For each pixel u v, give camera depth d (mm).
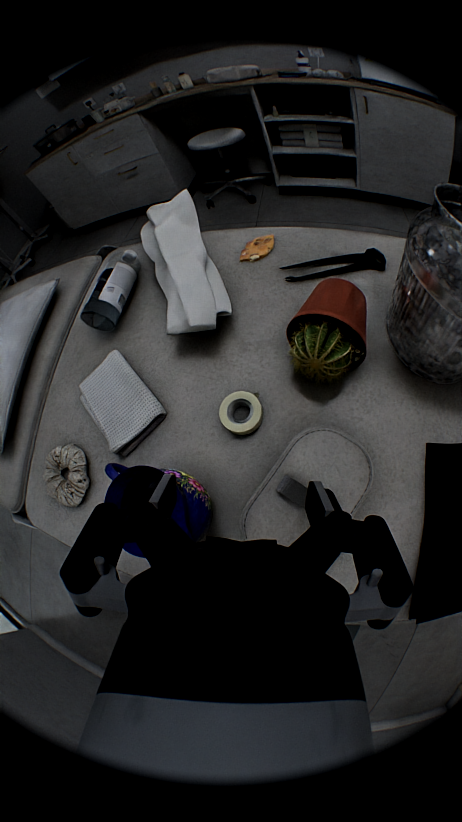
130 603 80
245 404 389
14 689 389
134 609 76
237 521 355
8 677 442
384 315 383
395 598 75
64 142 999
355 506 270
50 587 1046
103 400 440
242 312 445
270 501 287
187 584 90
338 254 437
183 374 438
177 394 431
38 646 804
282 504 282
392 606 76
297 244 467
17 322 521
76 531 415
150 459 411
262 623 51
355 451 281
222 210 1474
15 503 485
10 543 1184
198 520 283
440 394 328
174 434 413
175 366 446
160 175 1293
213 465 385
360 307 318
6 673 460
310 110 767
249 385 406
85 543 104
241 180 1418
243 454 380
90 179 1276
